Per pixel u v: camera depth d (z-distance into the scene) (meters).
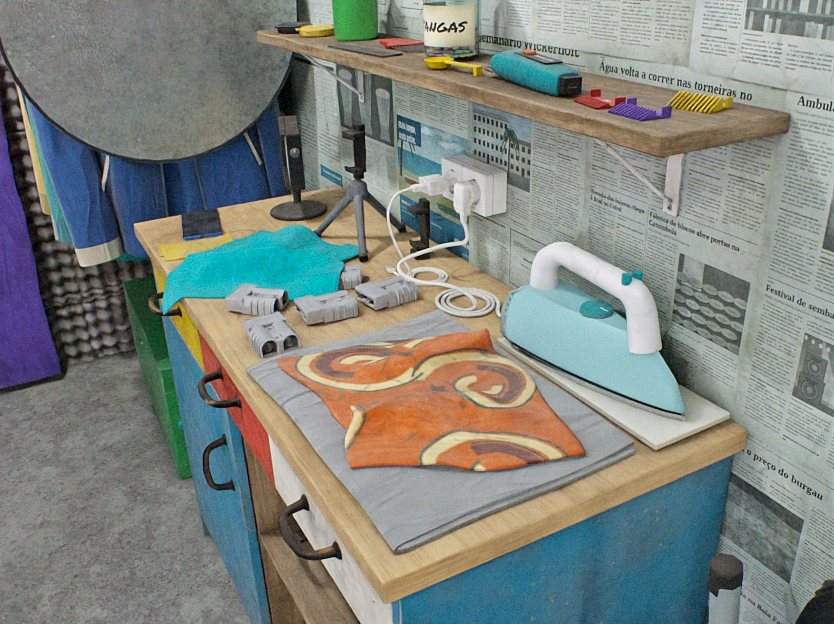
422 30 1.321
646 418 0.895
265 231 1.529
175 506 2.044
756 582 0.930
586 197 1.046
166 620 1.697
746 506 0.918
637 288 0.893
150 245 1.488
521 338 1.038
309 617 1.217
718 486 0.921
